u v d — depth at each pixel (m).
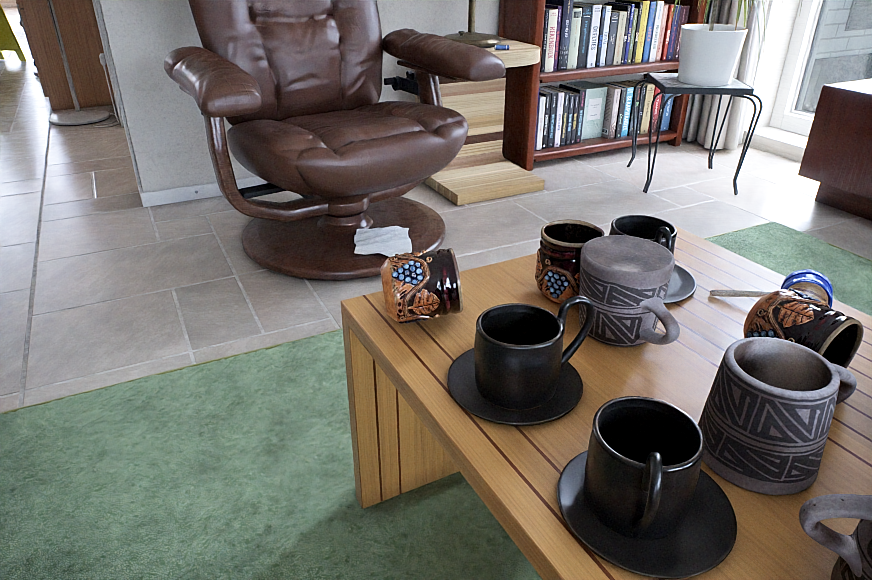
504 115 2.618
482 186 2.285
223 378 1.342
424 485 1.089
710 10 2.660
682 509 0.516
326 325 1.546
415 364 0.753
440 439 0.666
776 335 0.707
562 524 0.548
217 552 0.960
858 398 0.699
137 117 2.096
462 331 0.816
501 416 0.661
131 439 1.177
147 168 2.176
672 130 2.863
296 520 1.016
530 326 0.716
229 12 1.750
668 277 0.748
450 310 0.807
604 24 2.484
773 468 0.563
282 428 1.204
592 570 0.508
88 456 1.136
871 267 1.797
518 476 0.597
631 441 0.586
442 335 0.807
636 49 2.600
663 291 0.755
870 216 2.122
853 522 0.551
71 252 1.899
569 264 0.834
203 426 1.208
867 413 0.677
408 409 0.996
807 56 2.763
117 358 1.423
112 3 1.933
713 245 1.045
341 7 1.940
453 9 2.418
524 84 2.447
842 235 2.020
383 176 1.613
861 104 1.985
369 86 2.020
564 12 2.378
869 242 1.974
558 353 0.657
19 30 6.361
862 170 2.025
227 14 1.747
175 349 1.455
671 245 0.821
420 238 1.885
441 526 1.007
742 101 2.680
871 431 0.652
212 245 1.945
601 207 2.225
